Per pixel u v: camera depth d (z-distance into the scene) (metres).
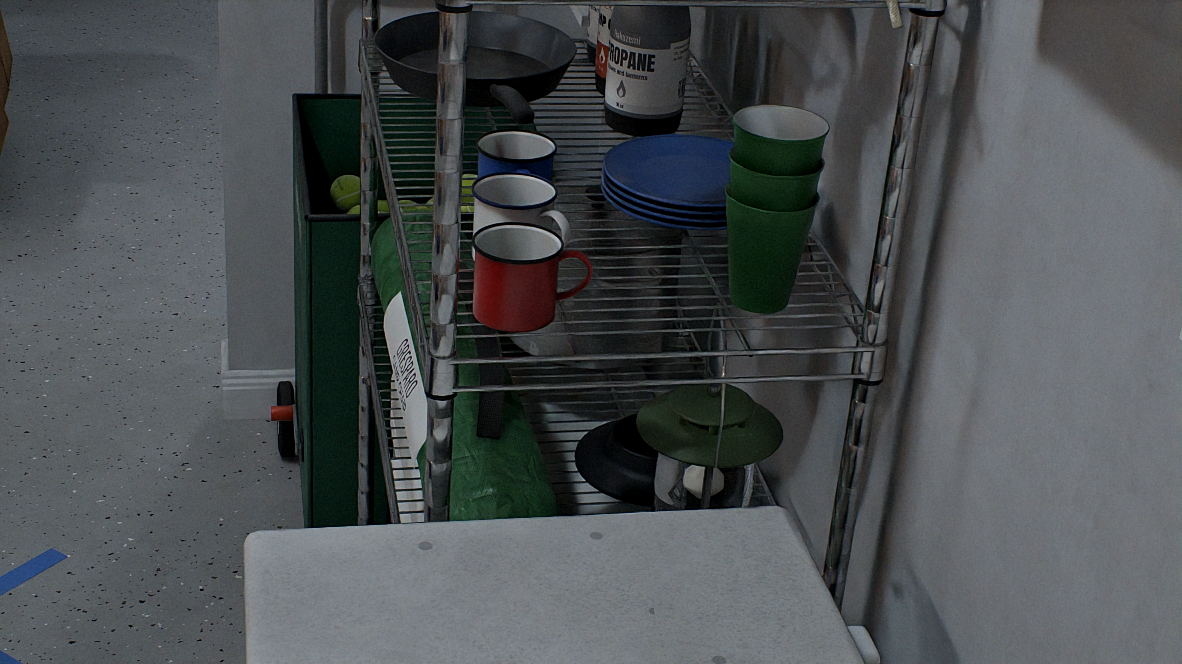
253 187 3.207
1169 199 1.292
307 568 1.587
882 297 1.732
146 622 2.851
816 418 2.096
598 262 2.331
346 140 3.098
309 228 2.628
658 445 1.867
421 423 2.067
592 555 1.635
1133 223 1.344
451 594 1.568
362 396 2.690
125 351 3.609
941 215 1.709
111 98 4.802
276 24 3.072
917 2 1.590
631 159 2.029
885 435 1.873
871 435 1.915
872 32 1.879
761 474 2.209
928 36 1.609
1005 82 1.560
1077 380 1.441
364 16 2.413
